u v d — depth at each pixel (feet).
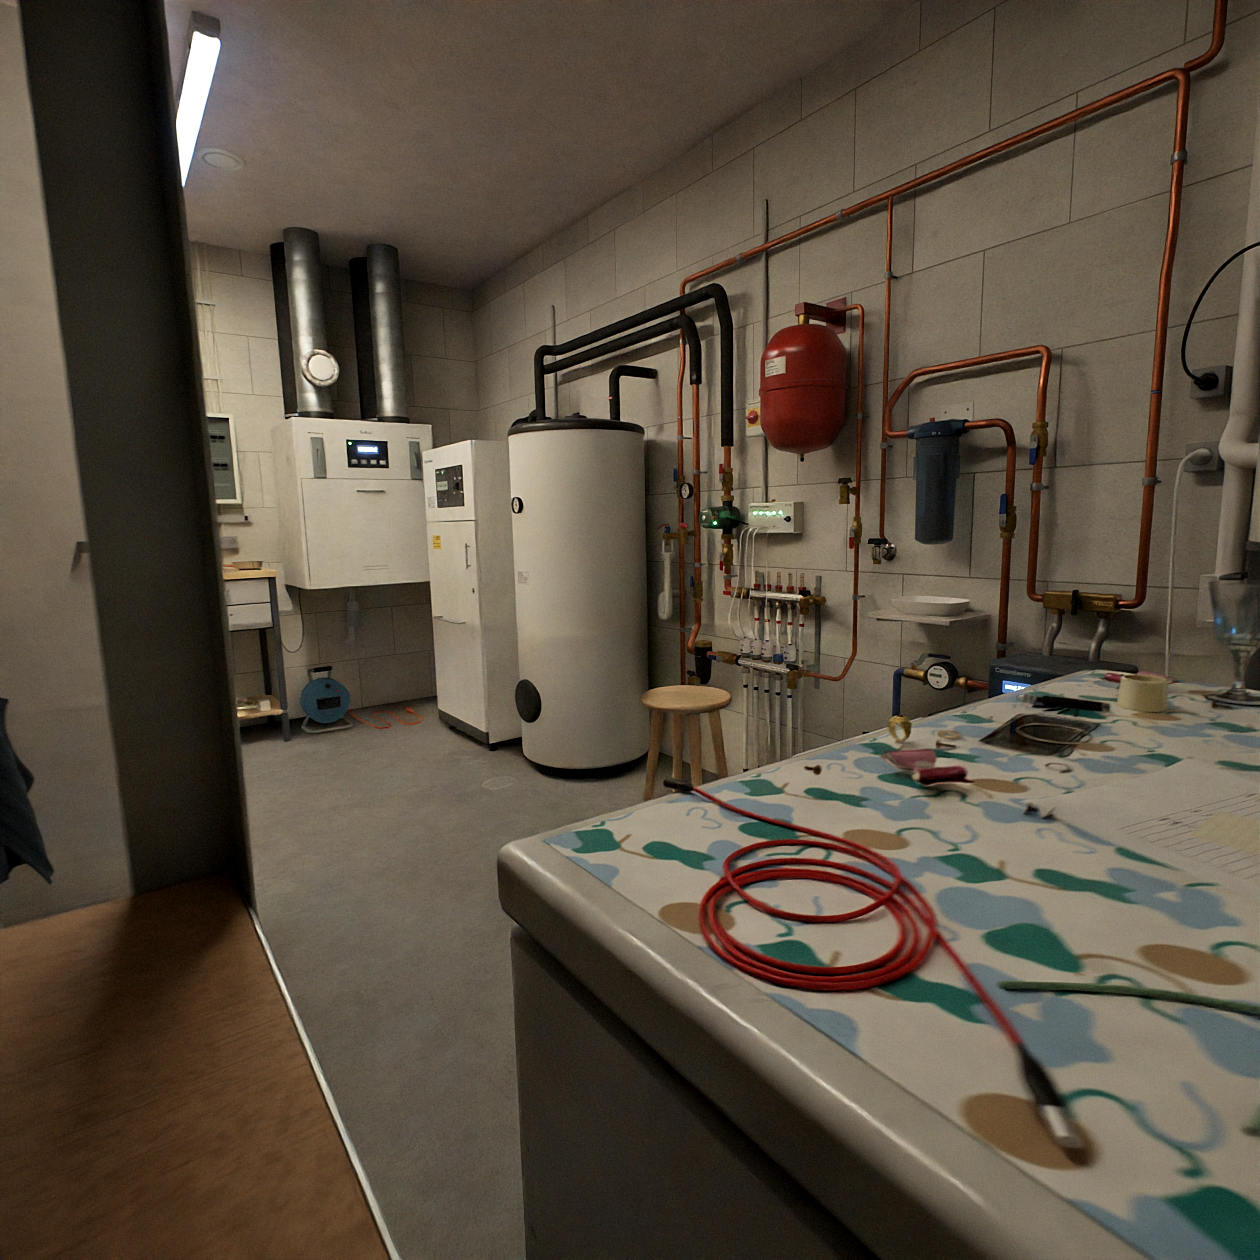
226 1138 0.508
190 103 7.836
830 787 2.120
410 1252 3.643
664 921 1.432
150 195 0.801
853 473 7.994
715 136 9.125
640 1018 1.334
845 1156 0.962
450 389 15.002
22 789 5.409
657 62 7.688
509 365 14.037
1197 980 1.217
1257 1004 1.155
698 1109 1.246
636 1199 1.413
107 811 6.671
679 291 9.950
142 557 0.831
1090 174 5.884
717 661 9.474
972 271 6.725
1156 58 5.461
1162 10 5.402
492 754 11.474
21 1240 0.438
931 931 1.337
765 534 9.135
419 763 11.119
